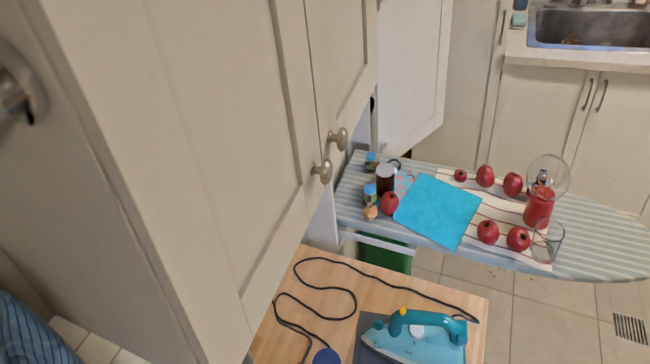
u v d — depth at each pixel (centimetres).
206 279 40.7
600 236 123.6
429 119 183.1
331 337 112.8
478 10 201.3
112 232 34.8
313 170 61.8
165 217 33.9
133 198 30.5
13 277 54.2
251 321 51.0
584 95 201.5
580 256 119.9
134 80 29.0
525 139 227.4
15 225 44.8
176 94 34.2
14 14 23.7
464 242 129.0
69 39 24.2
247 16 42.1
